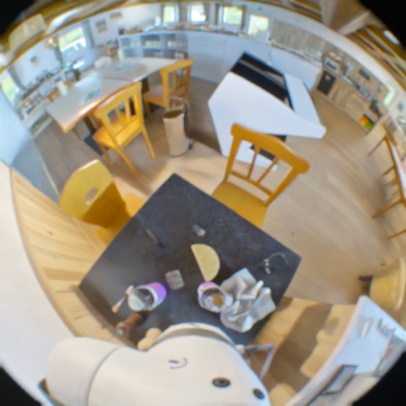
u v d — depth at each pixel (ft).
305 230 4.476
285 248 1.920
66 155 5.872
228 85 3.188
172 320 1.557
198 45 6.025
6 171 1.765
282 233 4.460
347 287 3.468
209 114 6.698
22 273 0.948
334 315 1.442
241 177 3.066
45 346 0.473
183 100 4.422
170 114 4.068
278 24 6.362
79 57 9.718
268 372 1.525
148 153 5.699
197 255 1.813
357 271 3.656
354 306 1.166
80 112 3.280
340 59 4.977
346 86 6.204
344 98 7.116
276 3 6.934
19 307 0.555
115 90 3.649
